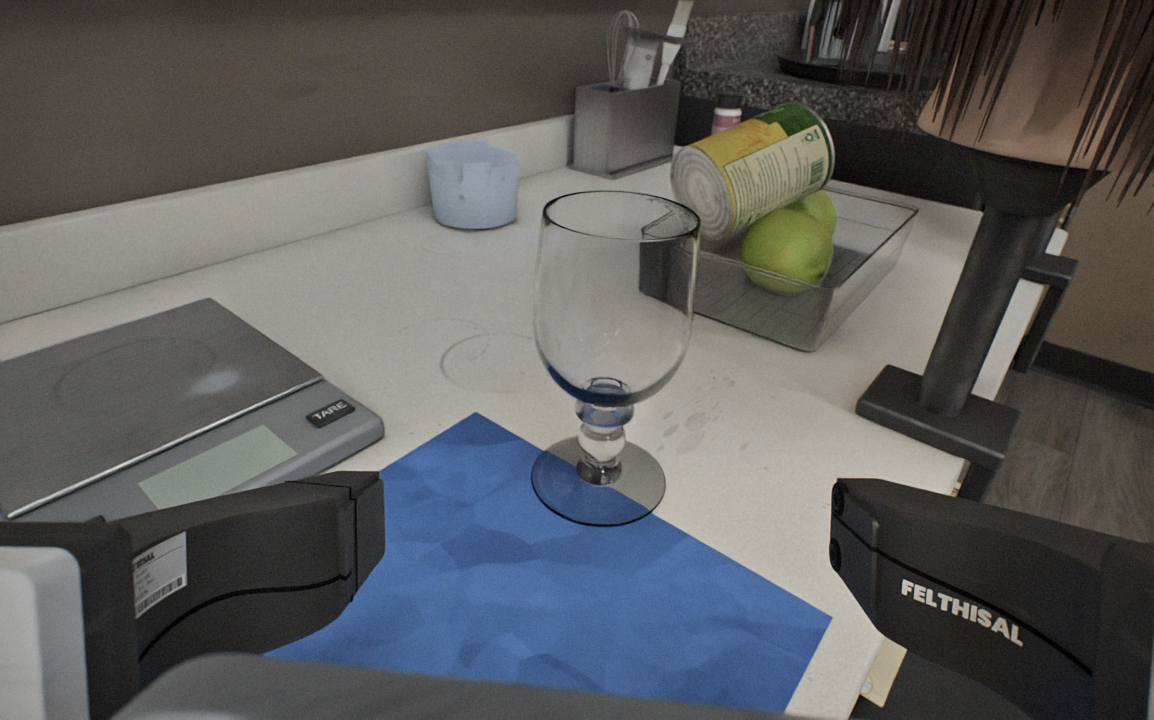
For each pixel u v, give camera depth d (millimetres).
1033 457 1599
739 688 229
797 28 1199
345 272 522
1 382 339
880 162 829
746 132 471
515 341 436
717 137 472
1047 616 81
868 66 1033
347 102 584
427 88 645
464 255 561
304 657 233
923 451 350
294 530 99
